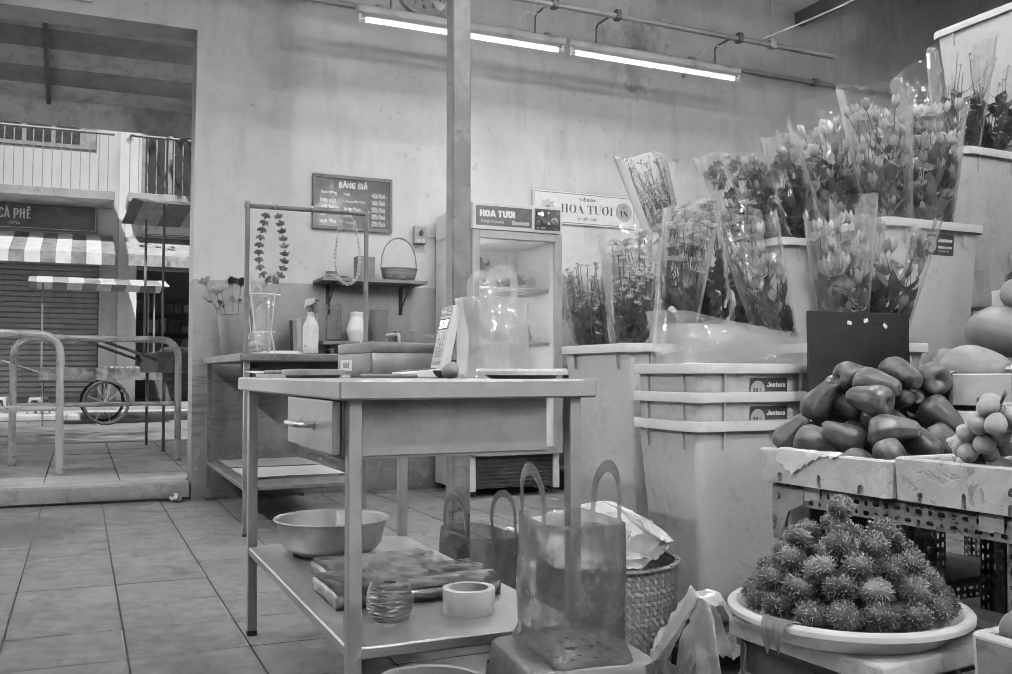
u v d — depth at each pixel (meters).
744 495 2.293
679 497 2.314
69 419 13.920
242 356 4.056
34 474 5.617
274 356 4.113
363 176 5.760
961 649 1.420
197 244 5.340
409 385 1.625
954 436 1.704
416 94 5.922
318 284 5.621
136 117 7.313
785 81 7.171
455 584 1.877
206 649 2.393
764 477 2.010
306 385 1.801
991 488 1.512
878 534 1.469
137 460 6.561
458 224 2.863
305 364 4.317
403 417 1.677
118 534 4.108
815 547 1.538
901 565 1.434
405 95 5.891
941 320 2.714
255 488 2.539
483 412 1.742
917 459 1.651
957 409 2.036
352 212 4.293
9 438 6.100
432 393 1.642
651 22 5.399
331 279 5.401
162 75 6.894
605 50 5.537
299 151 5.601
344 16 5.745
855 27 7.496
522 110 6.228
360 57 5.778
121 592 3.015
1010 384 1.809
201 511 4.809
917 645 1.384
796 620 1.435
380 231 5.775
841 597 1.418
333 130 5.692
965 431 1.570
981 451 1.548
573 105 6.390
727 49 6.952
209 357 5.008
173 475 5.598
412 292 5.865
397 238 5.691
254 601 2.526
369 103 5.792
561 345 5.563
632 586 1.941
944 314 2.719
